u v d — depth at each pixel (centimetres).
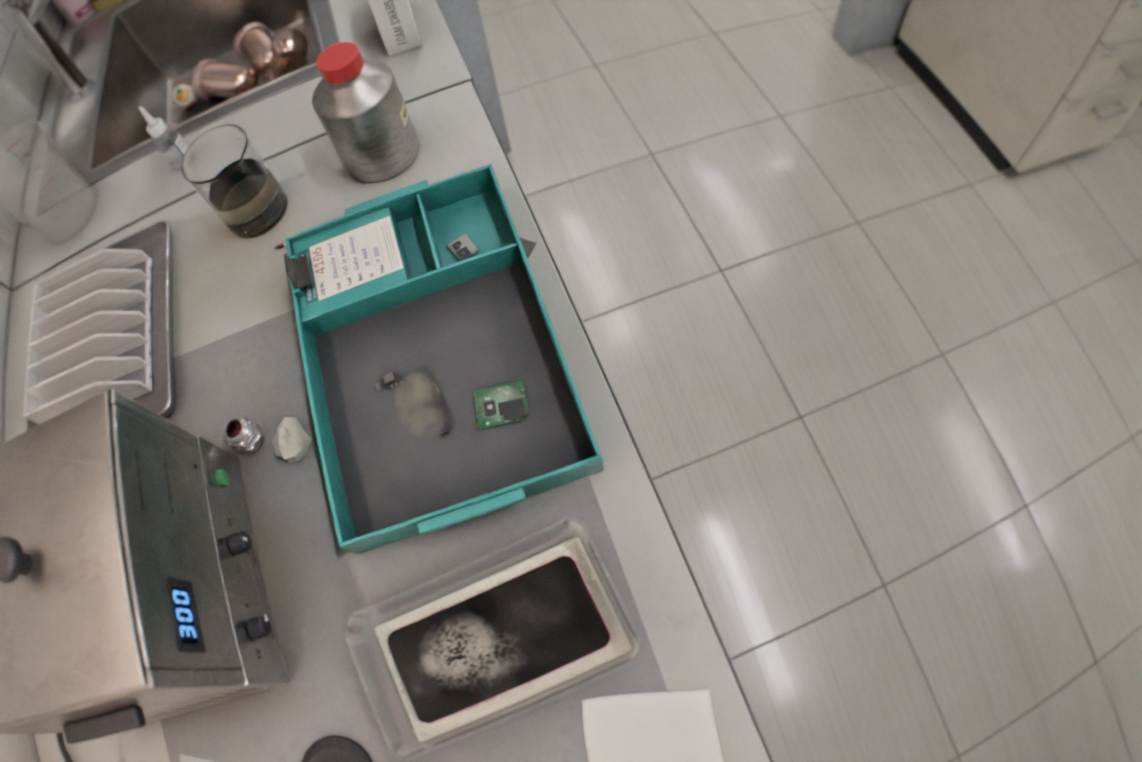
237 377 54.5
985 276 148.2
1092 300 143.7
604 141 170.9
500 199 56.3
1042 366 138.2
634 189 164.0
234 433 50.3
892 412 137.2
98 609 30.2
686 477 135.6
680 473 136.0
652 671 43.5
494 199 59.0
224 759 42.4
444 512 45.3
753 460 135.8
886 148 164.9
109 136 73.6
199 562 38.8
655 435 139.5
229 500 46.4
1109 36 104.3
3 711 28.0
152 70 91.9
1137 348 137.7
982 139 160.6
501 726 42.7
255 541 48.8
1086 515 124.1
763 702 117.5
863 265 151.5
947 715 112.5
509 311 54.4
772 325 147.1
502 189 59.8
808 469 134.1
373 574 47.4
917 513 128.6
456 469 49.6
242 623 41.0
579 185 165.6
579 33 189.2
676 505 133.5
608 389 51.6
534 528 47.9
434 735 41.5
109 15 82.1
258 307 57.1
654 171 165.8
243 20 94.2
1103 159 160.9
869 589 123.8
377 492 49.4
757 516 131.4
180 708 40.3
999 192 157.6
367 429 51.4
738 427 138.8
